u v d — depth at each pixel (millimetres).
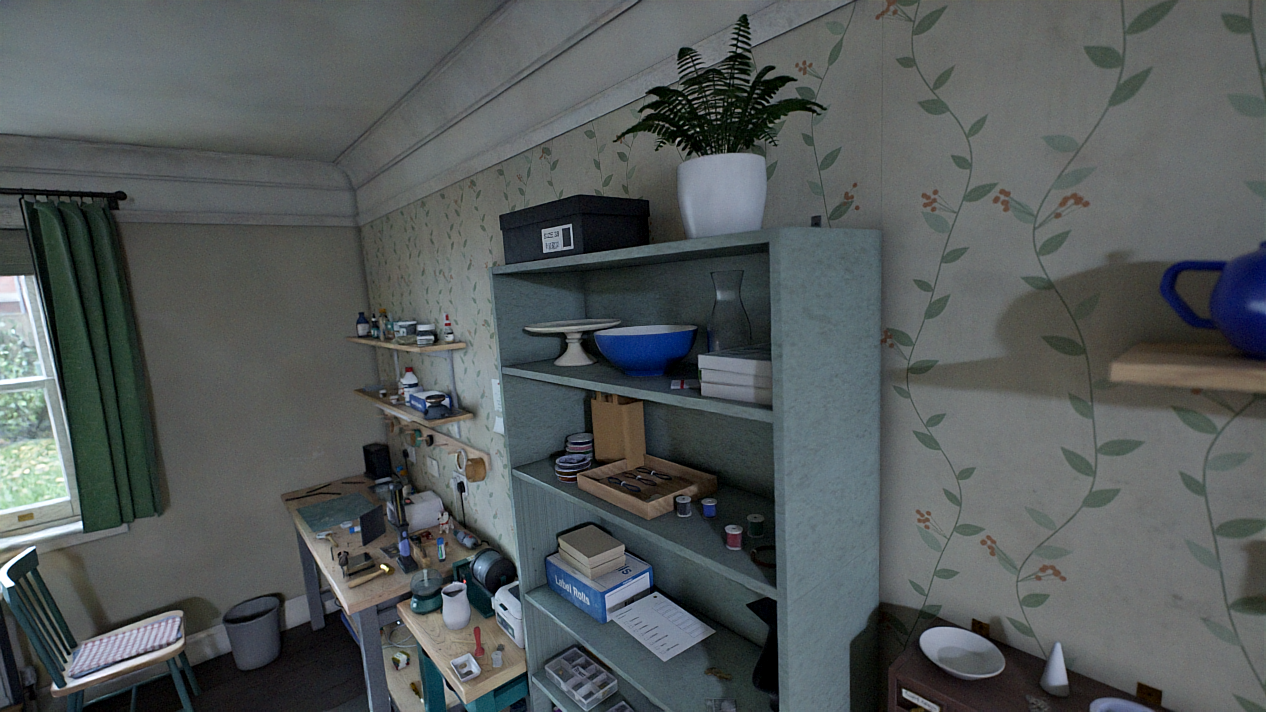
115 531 2620
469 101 1907
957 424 857
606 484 1252
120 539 2645
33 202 2381
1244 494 631
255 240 2903
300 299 3056
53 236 2322
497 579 1885
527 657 1512
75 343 2380
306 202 3040
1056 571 783
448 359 2415
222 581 2921
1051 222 732
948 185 819
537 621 1514
